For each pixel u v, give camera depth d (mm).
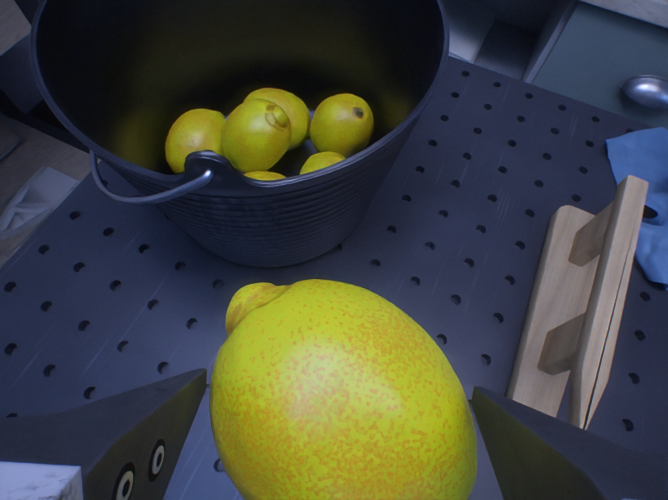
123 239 491
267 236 363
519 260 502
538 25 1007
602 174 567
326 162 459
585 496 70
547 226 526
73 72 351
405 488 102
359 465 99
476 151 575
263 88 509
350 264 490
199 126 470
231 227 342
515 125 599
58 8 341
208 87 528
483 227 524
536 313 450
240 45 510
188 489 382
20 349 430
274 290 132
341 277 482
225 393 112
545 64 759
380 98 479
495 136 588
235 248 404
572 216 508
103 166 536
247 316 121
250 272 480
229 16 480
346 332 110
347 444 99
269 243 385
